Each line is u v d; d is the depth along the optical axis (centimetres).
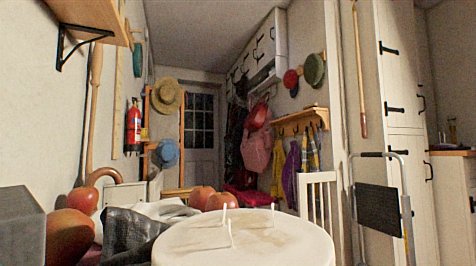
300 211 121.4
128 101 132.0
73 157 57.3
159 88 189.8
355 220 134.0
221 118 360.8
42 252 9.3
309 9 170.2
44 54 43.2
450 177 130.6
